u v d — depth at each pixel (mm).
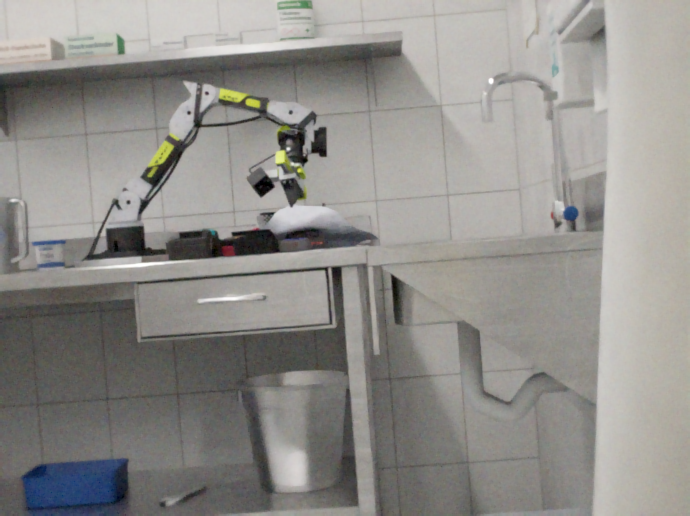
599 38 1526
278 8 2955
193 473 3026
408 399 3138
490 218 3119
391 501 3146
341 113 3127
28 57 2950
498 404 2115
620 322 1011
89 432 3173
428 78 3117
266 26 3130
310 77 3128
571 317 1893
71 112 3155
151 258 2683
